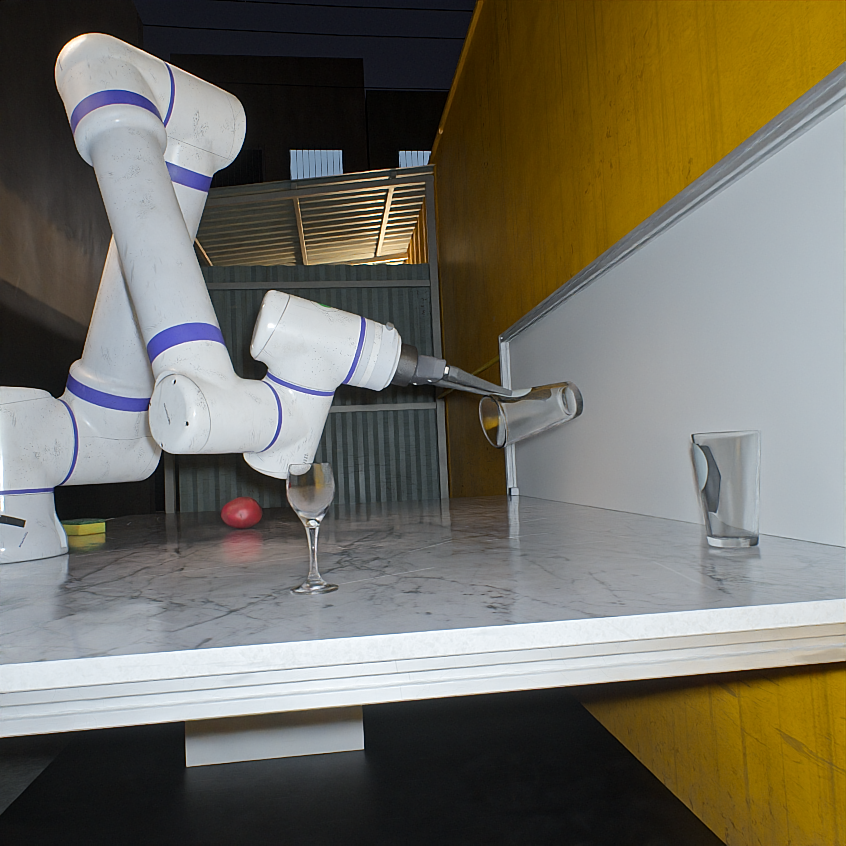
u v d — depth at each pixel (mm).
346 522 1571
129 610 668
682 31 1280
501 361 2407
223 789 1327
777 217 954
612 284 1516
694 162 1257
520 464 2327
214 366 876
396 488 4169
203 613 638
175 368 861
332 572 846
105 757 1504
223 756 1445
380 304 4232
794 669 1035
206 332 894
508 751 1437
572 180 1880
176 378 843
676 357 1248
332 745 1474
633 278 1410
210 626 583
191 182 1161
